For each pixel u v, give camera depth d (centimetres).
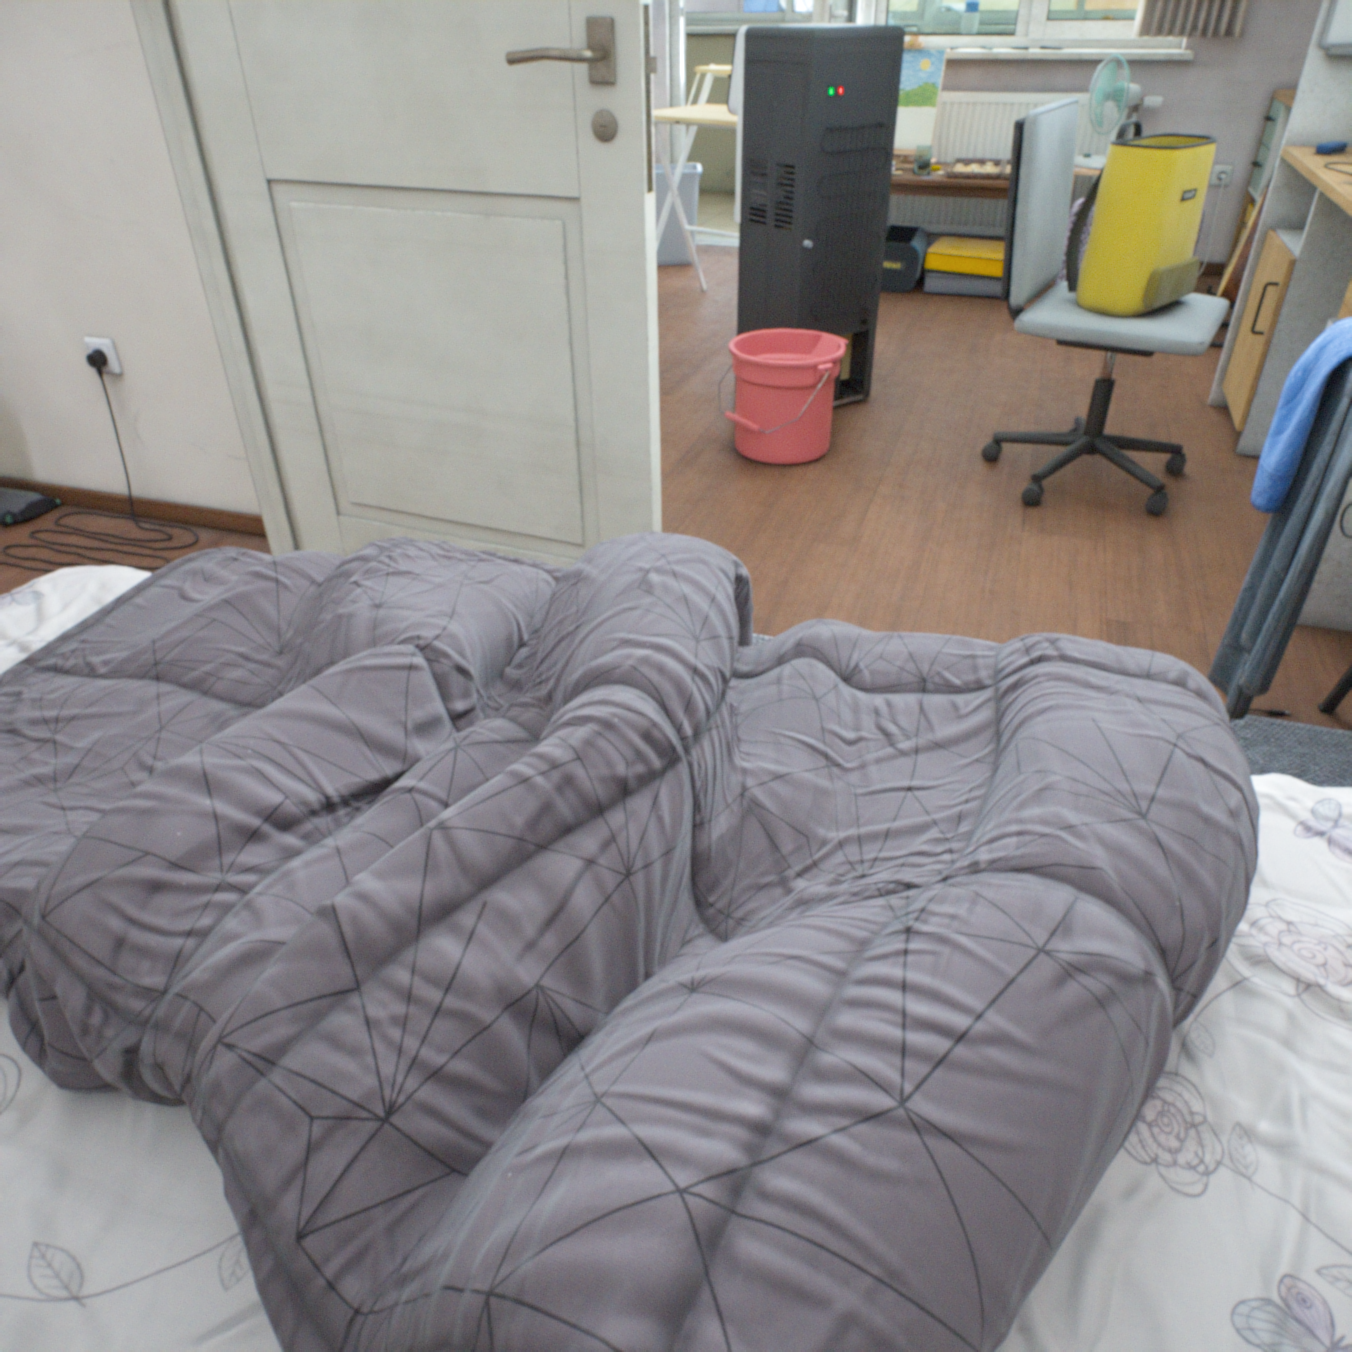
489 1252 36.0
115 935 52.2
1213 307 252.6
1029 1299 48.5
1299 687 196.1
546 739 56.4
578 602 78.0
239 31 165.1
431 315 179.1
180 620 90.7
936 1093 40.0
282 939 52.0
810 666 82.0
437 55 154.7
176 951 52.5
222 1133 42.3
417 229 171.4
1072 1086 42.1
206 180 186.8
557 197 159.7
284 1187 41.0
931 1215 37.3
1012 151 235.2
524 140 156.3
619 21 142.3
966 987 43.8
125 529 259.6
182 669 85.8
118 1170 54.4
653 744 57.8
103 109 207.8
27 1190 53.4
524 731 71.0
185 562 103.3
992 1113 40.1
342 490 209.7
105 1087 55.7
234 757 60.7
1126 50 444.8
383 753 66.6
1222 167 457.0
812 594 228.2
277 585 93.7
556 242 163.1
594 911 51.5
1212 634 212.5
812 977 44.8
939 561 240.9
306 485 211.9
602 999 51.7
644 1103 38.9
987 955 45.3
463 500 198.0
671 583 71.4
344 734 65.1
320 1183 41.3
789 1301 34.0
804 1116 38.5
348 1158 42.0
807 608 223.1
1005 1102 40.6
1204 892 51.9
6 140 219.0
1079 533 252.6
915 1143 38.5
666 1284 33.0
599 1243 34.1
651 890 55.0
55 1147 55.5
